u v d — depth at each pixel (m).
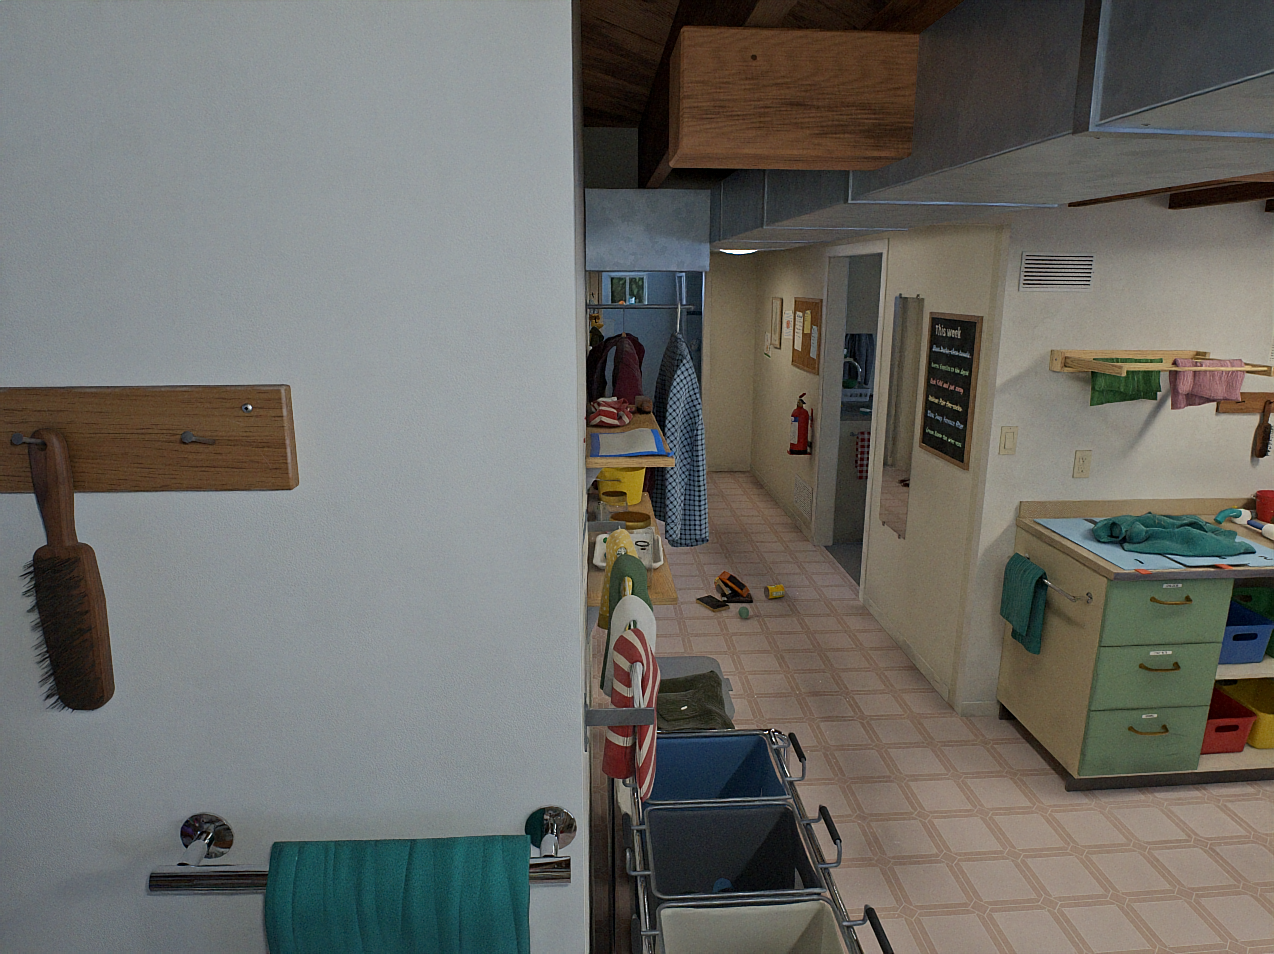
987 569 3.335
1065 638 2.951
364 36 0.597
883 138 0.958
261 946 0.776
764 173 1.756
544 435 0.675
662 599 1.785
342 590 0.696
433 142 0.617
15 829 0.733
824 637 4.278
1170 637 2.753
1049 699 3.057
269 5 0.588
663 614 4.575
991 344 3.185
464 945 0.680
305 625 0.702
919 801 2.911
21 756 0.716
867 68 0.939
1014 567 3.128
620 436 2.022
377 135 0.614
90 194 0.611
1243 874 2.513
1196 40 0.502
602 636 4.289
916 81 0.945
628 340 2.767
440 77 0.607
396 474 0.675
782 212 1.616
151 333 0.638
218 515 0.675
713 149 0.951
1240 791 2.937
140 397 0.630
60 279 0.624
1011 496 3.266
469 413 0.667
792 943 1.324
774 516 6.494
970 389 3.334
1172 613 2.732
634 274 10.020
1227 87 0.478
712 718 2.245
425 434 0.669
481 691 0.725
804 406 6.008
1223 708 3.114
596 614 1.912
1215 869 2.539
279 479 0.652
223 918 0.766
